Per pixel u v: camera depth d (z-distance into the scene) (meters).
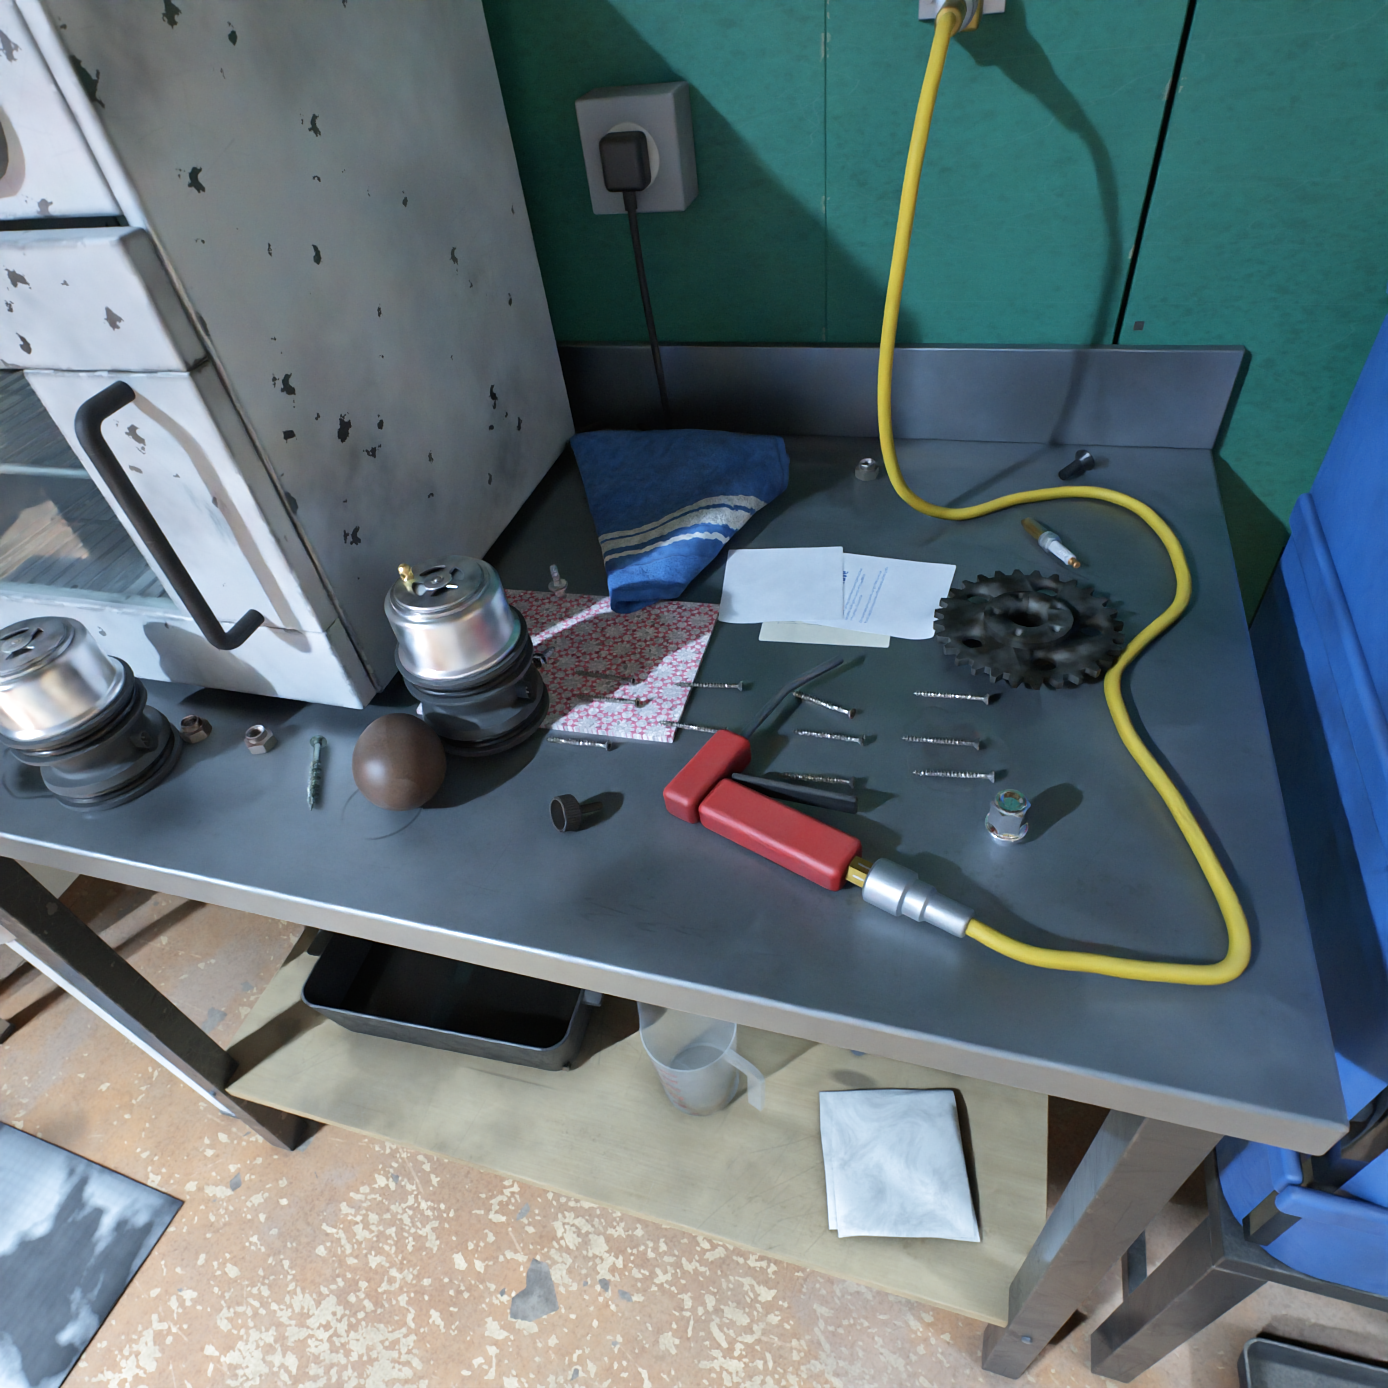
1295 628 0.710
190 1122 1.374
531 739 0.631
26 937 0.904
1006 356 0.786
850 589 0.708
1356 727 0.563
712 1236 0.988
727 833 0.538
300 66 0.516
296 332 0.539
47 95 0.405
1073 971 0.463
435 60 0.631
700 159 0.756
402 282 0.628
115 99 0.414
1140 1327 0.871
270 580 0.572
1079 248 0.723
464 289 0.701
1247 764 0.544
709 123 0.735
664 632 0.692
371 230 0.590
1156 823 0.521
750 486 0.780
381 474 0.632
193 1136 1.358
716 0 0.676
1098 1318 1.071
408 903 0.542
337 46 0.541
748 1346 1.091
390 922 0.537
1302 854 0.639
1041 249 0.731
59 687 0.571
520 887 0.541
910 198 0.563
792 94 0.705
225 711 0.692
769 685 0.642
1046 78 0.653
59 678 0.569
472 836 0.574
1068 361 0.775
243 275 0.496
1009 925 0.486
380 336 0.612
